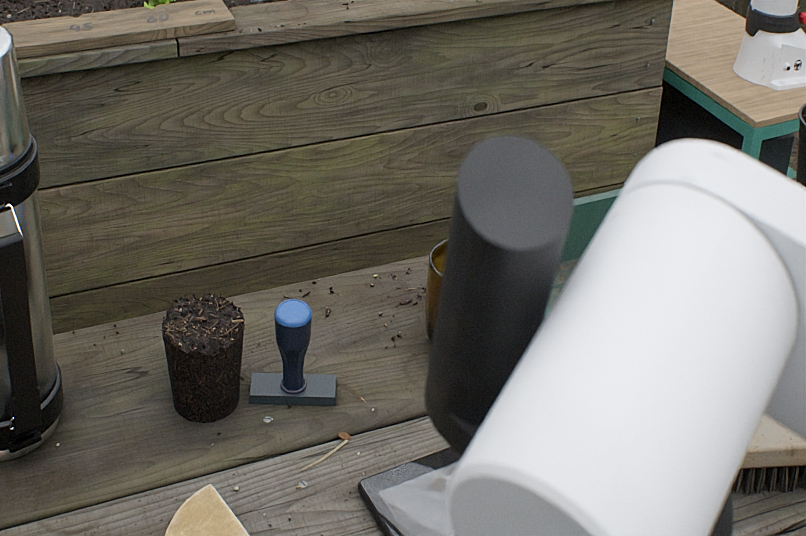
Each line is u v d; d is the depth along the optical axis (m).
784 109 2.648
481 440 0.297
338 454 0.993
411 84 2.435
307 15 2.298
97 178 2.232
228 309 1.025
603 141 2.709
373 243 2.558
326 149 2.412
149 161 2.262
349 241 2.529
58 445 0.983
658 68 2.691
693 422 0.290
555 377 0.295
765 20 2.704
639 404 0.286
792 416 0.354
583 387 0.289
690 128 2.910
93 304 2.336
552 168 0.323
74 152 2.192
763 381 0.313
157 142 2.253
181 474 0.965
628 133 2.731
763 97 2.696
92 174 2.224
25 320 0.892
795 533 0.944
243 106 2.297
